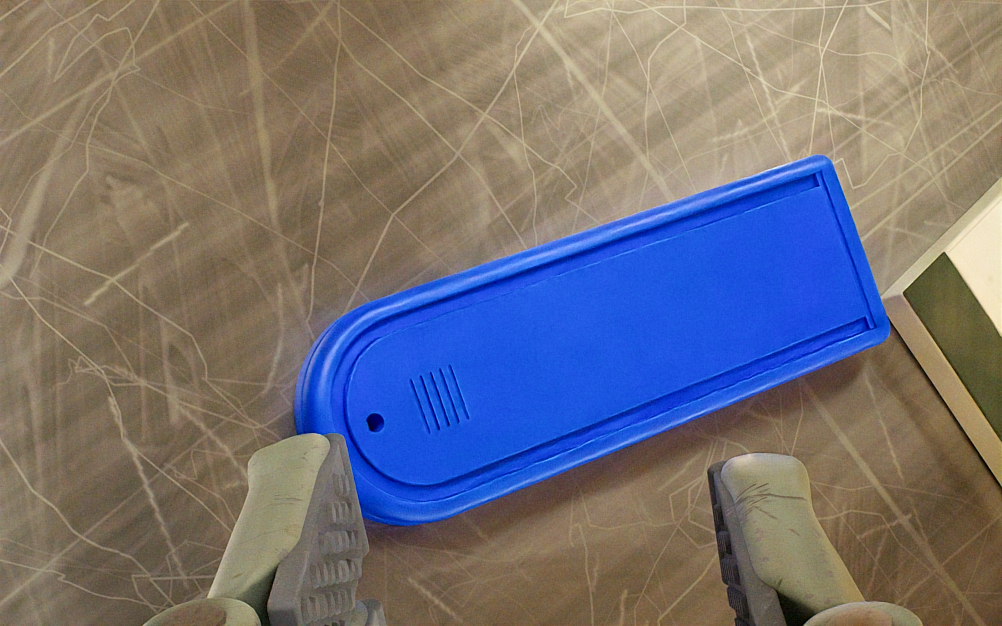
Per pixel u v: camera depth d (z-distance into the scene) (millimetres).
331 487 249
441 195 316
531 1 330
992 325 351
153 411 289
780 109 349
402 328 301
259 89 305
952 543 350
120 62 296
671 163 337
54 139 289
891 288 351
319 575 229
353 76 313
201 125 300
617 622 317
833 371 345
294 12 310
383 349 297
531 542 313
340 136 310
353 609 265
